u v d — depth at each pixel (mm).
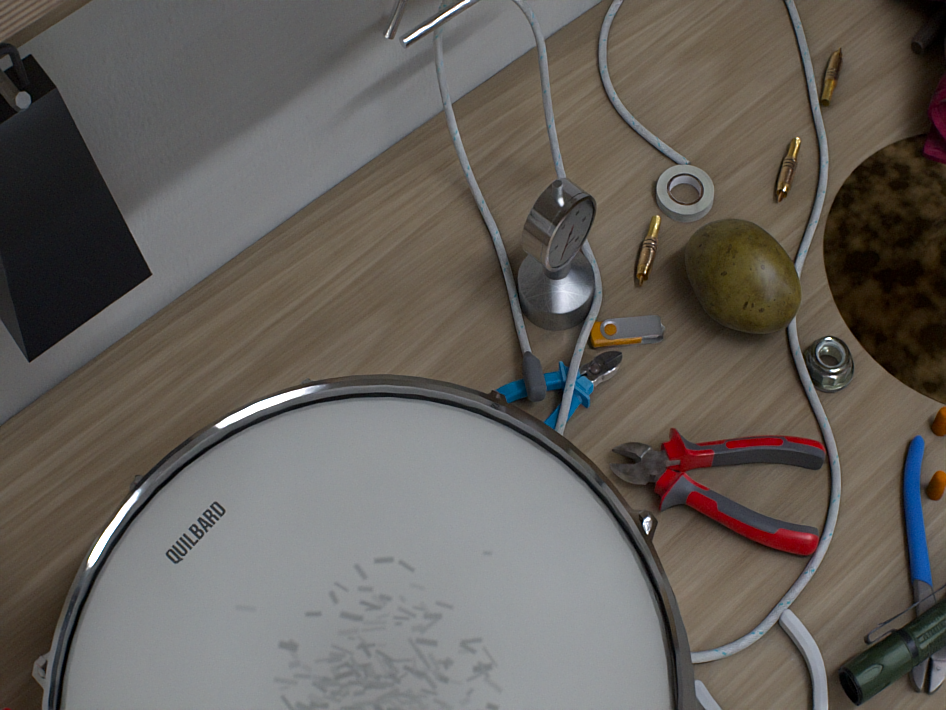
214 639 866
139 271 1001
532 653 855
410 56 1208
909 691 993
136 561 894
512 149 1249
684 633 871
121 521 900
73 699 849
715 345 1142
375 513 905
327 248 1204
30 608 1049
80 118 1005
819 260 1179
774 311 1098
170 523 906
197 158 1110
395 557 889
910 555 1036
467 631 863
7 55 930
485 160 1244
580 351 1121
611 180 1228
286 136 1164
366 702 843
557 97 1277
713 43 1304
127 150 1055
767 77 1281
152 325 1172
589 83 1284
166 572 889
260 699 846
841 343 1117
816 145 1240
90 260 965
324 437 933
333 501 910
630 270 1181
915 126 1248
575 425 1111
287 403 941
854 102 1264
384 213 1220
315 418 941
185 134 1085
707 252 1111
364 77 1185
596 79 1286
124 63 1003
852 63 1287
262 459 927
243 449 931
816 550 1044
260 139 1145
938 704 987
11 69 880
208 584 884
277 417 943
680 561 1050
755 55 1295
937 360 1119
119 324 1161
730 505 1048
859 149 1237
